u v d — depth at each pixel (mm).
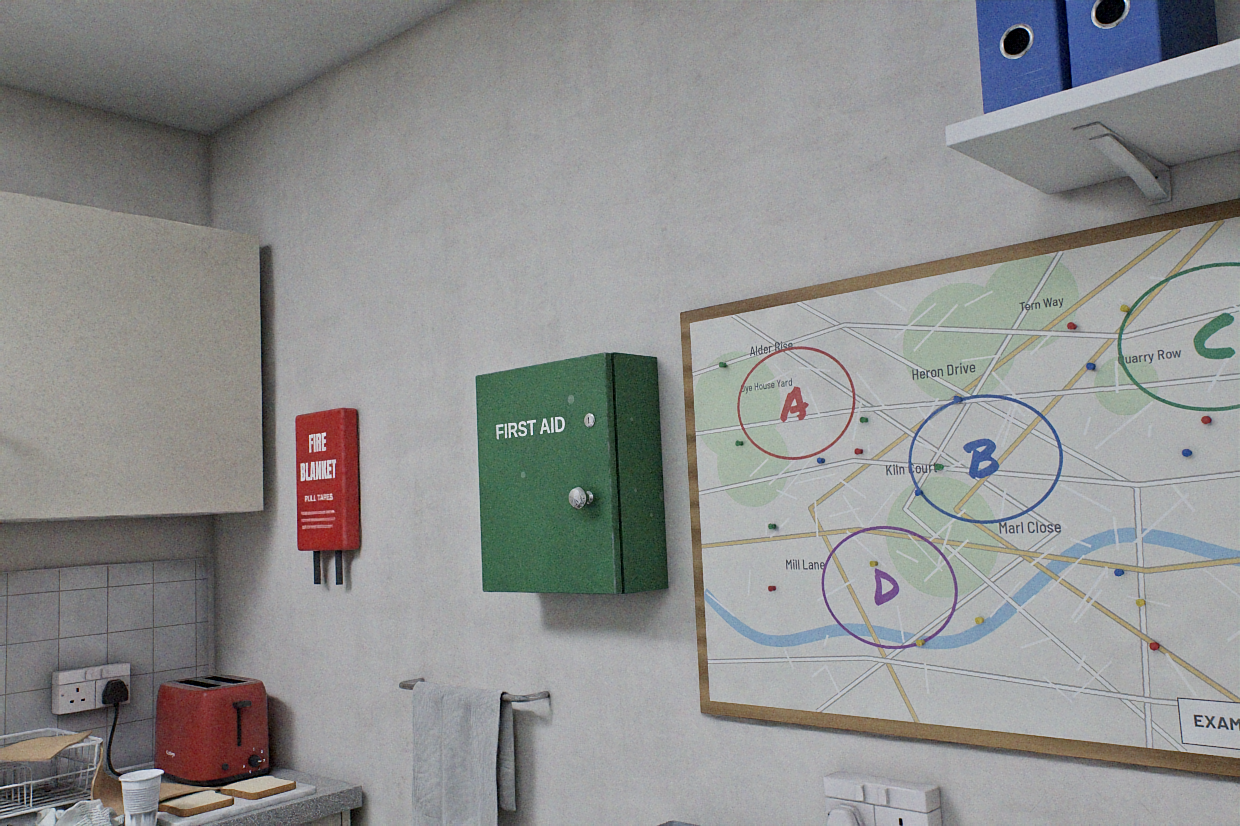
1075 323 1263
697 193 1667
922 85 1423
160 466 2241
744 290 1601
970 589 1335
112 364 2190
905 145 1435
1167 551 1189
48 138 2438
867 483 1434
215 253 2376
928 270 1389
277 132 2502
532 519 1708
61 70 2313
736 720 1581
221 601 2590
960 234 1379
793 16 1562
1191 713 1168
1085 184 1267
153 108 2535
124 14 2077
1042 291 1290
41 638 2318
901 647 1393
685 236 1680
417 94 2153
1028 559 1289
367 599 2200
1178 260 1193
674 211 1697
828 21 1523
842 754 1463
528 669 1877
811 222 1528
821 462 1472
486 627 1955
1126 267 1229
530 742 1867
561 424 1673
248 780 2142
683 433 1667
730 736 1587
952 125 1101
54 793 2233
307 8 2079
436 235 2096
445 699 1912
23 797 2214
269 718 2427
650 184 1733
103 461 2159
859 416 1446
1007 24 1070
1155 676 1193
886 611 1409
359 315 2258
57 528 2371
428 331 2101
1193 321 1181
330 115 2358
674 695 1660
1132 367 1220
